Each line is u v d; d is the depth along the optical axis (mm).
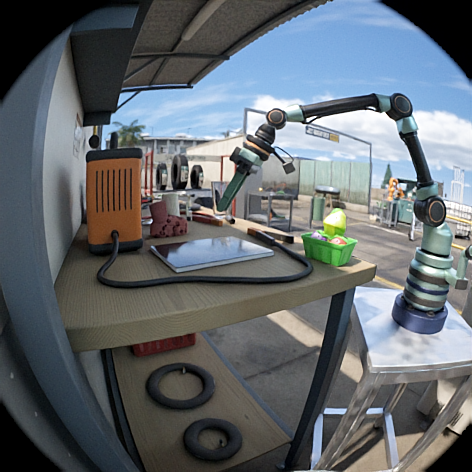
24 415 138
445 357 399
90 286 375
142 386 970
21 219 151
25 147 137
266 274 473
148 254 558
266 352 1620
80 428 215
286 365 1488
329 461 540
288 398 1209
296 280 449
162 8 1000
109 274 431
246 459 657
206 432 773
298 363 1504
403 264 3523
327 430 965
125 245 542
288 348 1662
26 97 120
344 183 10885
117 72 476
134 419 777
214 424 794
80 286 370
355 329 629
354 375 1349
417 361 410
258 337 1789
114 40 311
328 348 594
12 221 146
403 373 414
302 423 694
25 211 152
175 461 620
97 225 499
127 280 413
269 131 508
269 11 1191
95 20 189
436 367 390
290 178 13222
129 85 2458
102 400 700
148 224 871
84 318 282
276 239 731
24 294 164
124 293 365
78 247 587
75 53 309
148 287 393
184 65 2195
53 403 192
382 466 671
